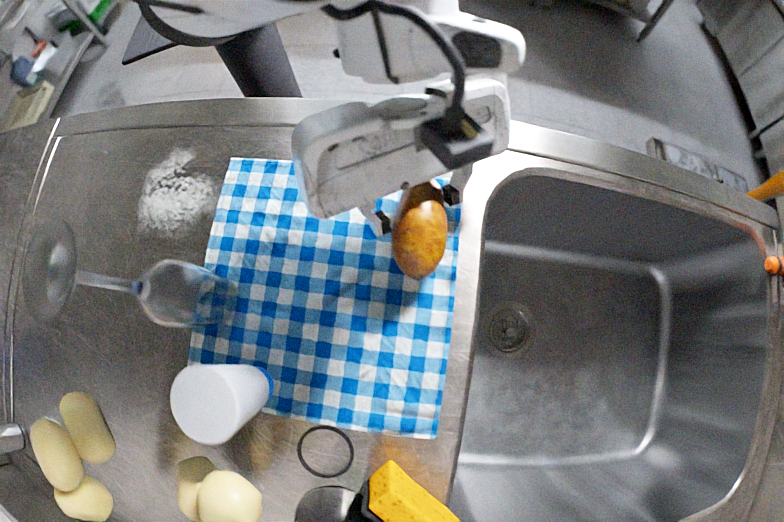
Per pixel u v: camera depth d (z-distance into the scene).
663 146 0.739
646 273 0.608
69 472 0.179
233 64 0.606
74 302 0.345
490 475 0.506
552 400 0.573
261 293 0.336
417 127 0.218
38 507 0.240
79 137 0.400
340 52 0.202
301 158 0.217
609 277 0.615
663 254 0.529
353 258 0.340
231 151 0.373
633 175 0.343
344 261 0.339
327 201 0.246
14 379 0.324
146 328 0.334
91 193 0.376
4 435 0.254
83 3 1.273
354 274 0.336
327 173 0.231
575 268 0.623
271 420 0.311
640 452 0.514
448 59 0.150
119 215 0.365
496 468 0.531
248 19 0.136
